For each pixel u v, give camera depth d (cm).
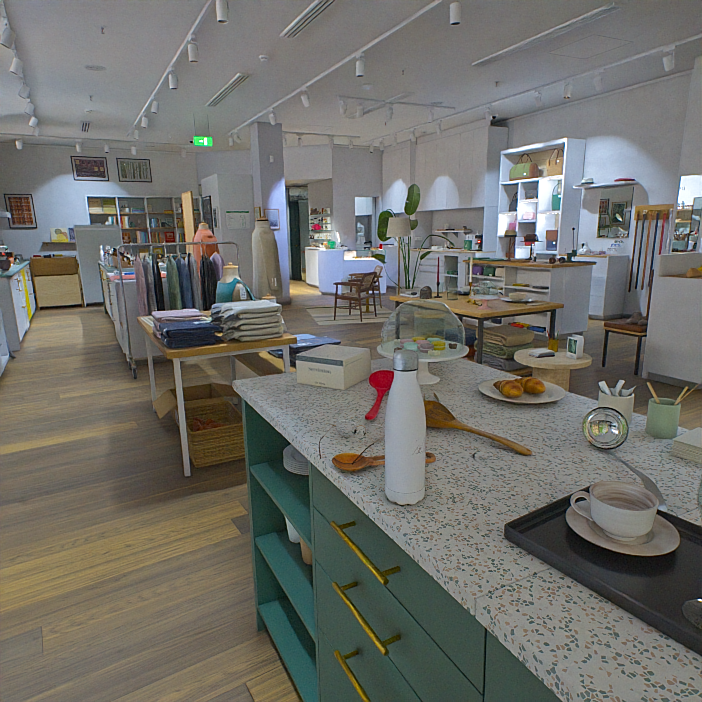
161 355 543.6
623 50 588.4
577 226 836.3
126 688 167.0
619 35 541.2
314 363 159.2
